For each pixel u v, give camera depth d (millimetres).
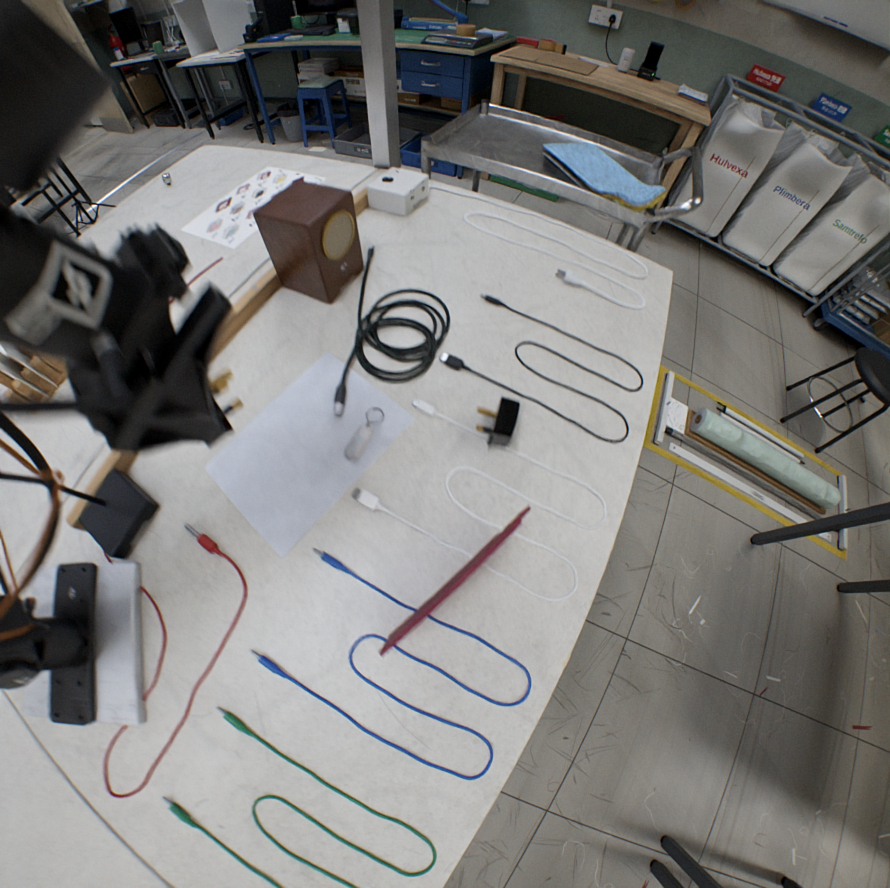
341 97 2119
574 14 1297
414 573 376
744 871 602
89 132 3217
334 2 1555
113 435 150
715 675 888
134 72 2552
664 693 882
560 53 1438
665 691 884
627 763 798
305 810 266
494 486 416
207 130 2443
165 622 344
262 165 765
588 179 605
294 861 240
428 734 304
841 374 1413
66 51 57
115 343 128
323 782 277
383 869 240
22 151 67
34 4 1757
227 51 1873
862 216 1066
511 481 419
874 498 1108
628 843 688
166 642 335
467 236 608
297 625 351
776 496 1140
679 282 1643
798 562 1022
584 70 1267
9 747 258
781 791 693
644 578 1045
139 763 272
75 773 258
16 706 281
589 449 434
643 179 675
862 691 788
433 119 2253
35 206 2355
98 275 119
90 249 119
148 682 313
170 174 793
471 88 1562
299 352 499
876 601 921
